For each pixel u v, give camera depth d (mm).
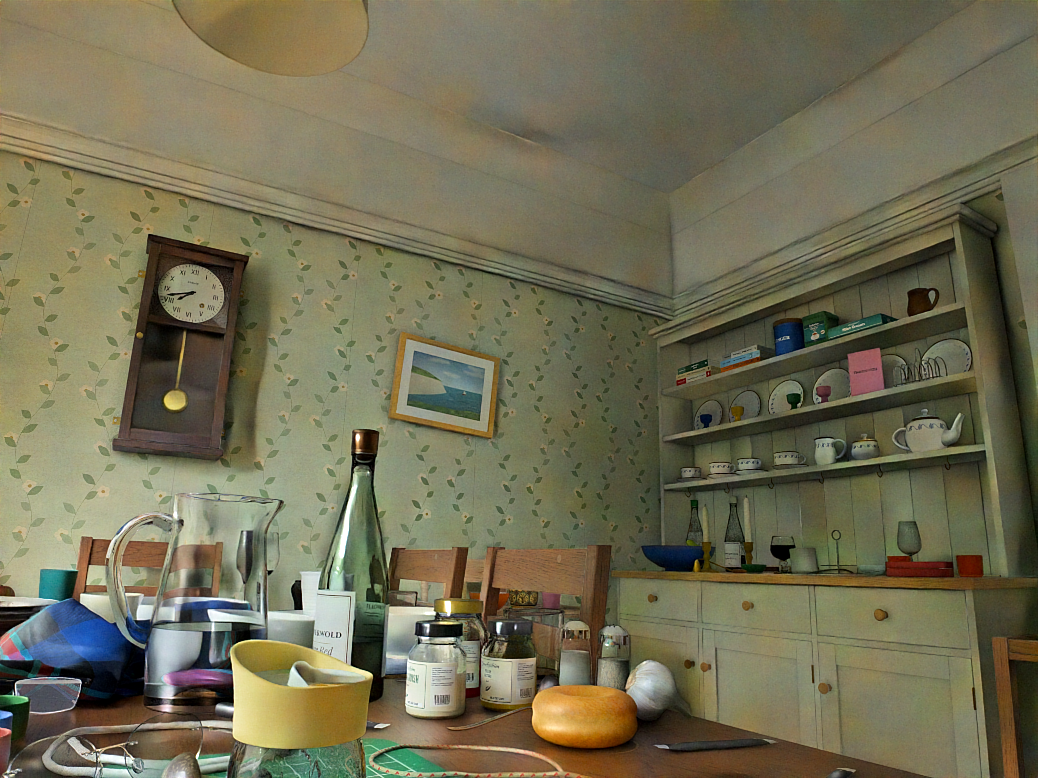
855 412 2319
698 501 2956
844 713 1809
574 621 776
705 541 2417
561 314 2960
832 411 2313
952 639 1592
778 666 2016
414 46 2356
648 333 3082
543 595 2126
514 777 476
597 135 2838
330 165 2535
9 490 1834
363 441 785
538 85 2543
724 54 2351
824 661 1878
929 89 2302
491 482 2622
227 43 1270
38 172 2022
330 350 2397
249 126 2401
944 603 1622
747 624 2130
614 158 2998
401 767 481
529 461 2729
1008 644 1357
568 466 2821
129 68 2221
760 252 2891
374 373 2465
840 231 2500
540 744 567
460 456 2576
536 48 2354
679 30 2250
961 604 1587
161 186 2192
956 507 2015
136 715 608
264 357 2273
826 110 2600
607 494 2896
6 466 1842
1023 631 1664
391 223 2552
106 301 2056
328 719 272
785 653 1993
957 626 1587
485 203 2869
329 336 2405
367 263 2535
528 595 2003
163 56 2282
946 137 2230
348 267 2493
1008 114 2058
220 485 2124
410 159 2721
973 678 1539
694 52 2348
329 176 2525
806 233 2693
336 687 275
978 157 2042
